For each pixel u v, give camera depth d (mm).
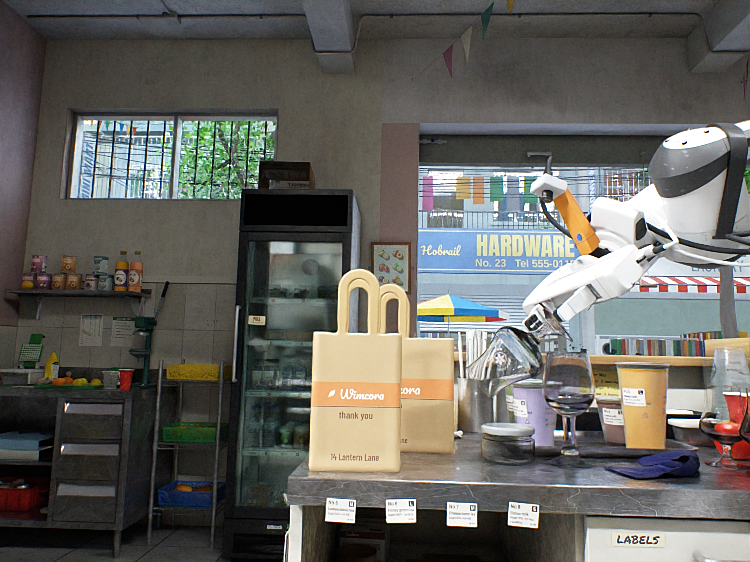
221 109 3923
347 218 3087
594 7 3524
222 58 3951
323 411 845
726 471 898
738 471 900
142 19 3754
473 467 887
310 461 836
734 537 770
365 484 789
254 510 2906
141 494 3159
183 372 3336
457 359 1417
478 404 1298
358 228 3537
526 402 1034
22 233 3795
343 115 3860
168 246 3789
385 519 1338
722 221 703
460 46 3890
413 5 3542
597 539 776
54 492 2984
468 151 4010
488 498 780
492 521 1401
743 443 992
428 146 4026
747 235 704
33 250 3824
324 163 3821
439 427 1013
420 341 1036
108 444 3024
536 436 1026
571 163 3978
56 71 3989
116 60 3981
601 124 3792
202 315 3719
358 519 1334
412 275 3697
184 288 3748
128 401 3030
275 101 3893
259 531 2896
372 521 1320
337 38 3470
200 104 3913
